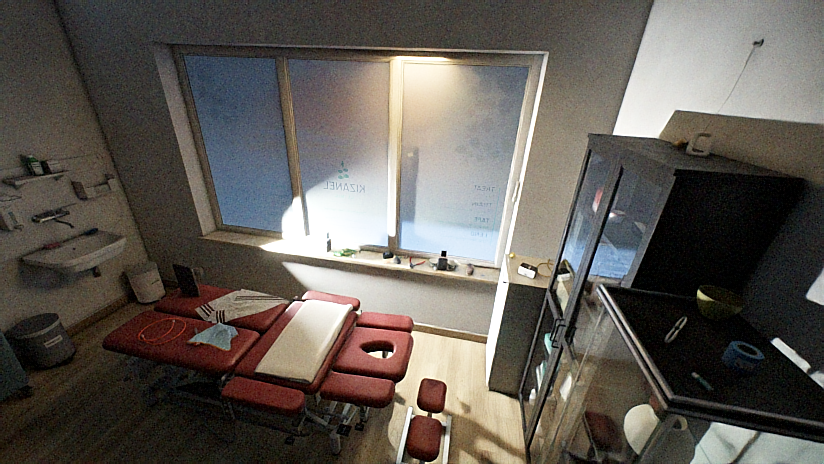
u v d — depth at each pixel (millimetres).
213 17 2238
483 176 2508
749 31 1066
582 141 2084
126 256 3193
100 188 2803
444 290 2805
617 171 1231
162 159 2842
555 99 2016
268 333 2082
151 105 2636
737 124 1066
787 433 604
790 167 871
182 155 2791
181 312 2255
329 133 2622
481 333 2920
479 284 2704
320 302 2368
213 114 2767
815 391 675
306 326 2123
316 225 3031
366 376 1819
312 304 2337
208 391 2146
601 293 986
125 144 2857
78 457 1934
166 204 3054
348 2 2028
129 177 3009
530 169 2225
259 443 2055
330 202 2894
